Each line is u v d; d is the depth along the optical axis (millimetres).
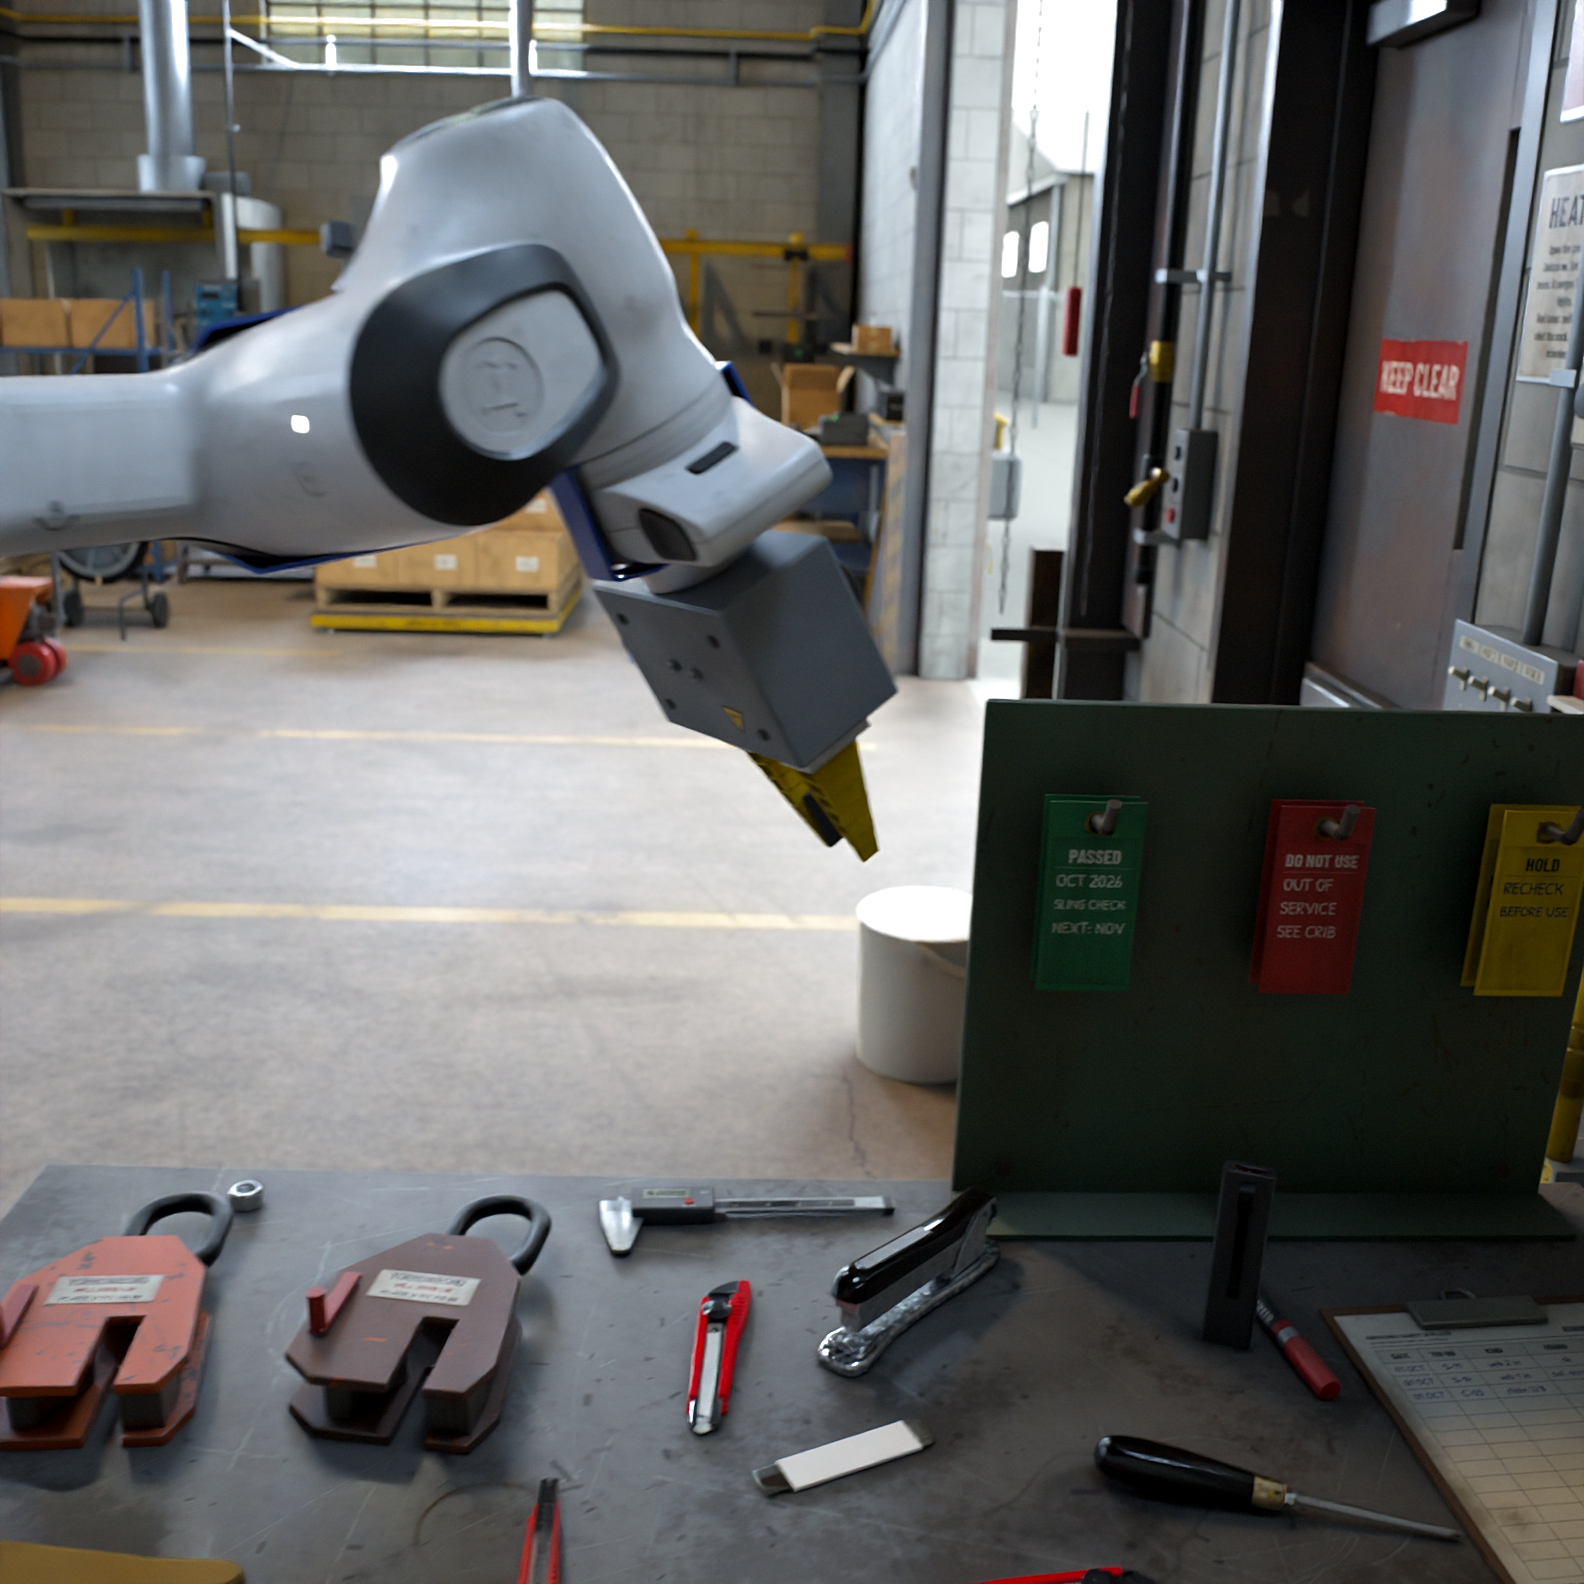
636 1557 875
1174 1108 1239
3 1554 844
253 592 8642
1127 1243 1200
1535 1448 975
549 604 7677
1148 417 3032
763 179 11615
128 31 11175
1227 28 2484
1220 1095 1237
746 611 619
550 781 5304
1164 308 2749
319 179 11520
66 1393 927
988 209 6449
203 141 11415
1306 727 1150
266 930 3954
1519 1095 1246
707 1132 3045
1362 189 2404
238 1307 1084
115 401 556
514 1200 1177
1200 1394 1028
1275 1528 910
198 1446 947
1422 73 2184
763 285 11839
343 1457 944
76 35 11170
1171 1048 1224
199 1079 3177
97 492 549
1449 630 2084
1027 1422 997
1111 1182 1257
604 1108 3124
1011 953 1196
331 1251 1155
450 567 7622
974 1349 1069
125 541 571
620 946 3934
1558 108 1515
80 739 5626
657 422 601
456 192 545
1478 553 1674
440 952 3858
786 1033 3483
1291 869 1130
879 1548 888
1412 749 1157
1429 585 2149
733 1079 3263
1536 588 1493
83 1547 863
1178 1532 906
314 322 536
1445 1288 1151
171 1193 1222
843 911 4218
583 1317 1090
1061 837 1117
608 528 618
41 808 4843
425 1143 2966
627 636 715
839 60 11109
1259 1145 1251
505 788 5209
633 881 4390
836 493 8452
